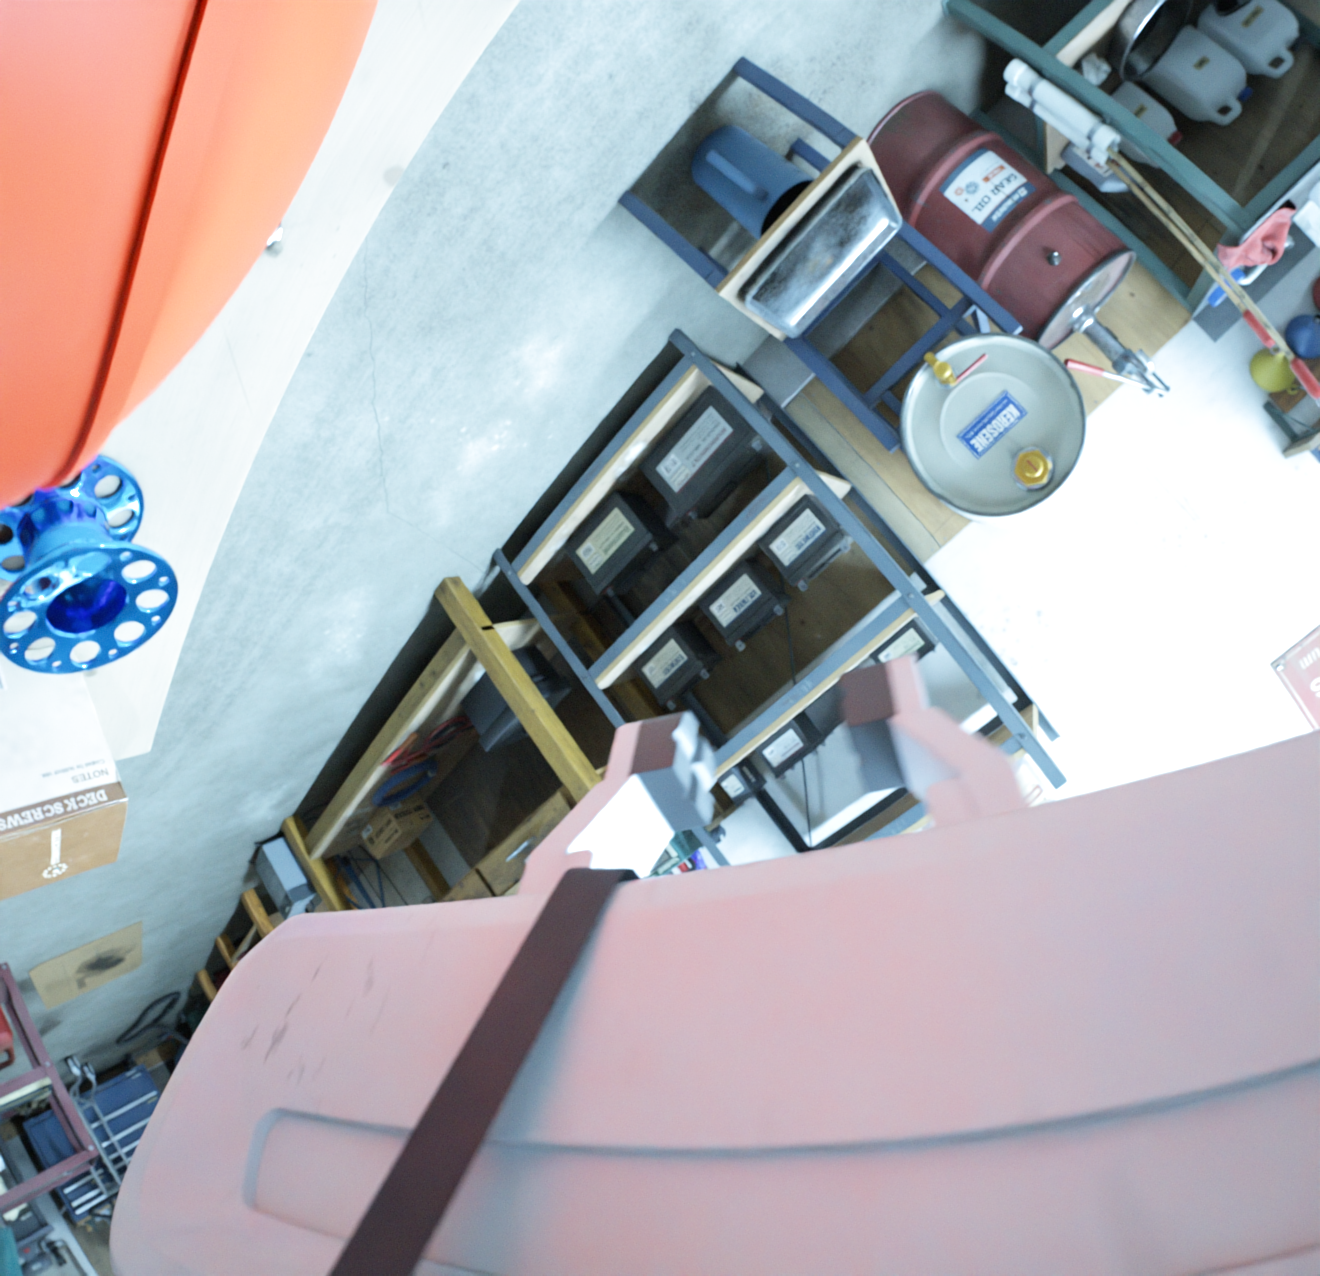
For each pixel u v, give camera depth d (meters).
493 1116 0.068
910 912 0.075
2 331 0.059
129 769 1.697
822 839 2.294
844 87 1.305
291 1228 0.069
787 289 1.300
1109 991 0.059
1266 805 0.064
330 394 1.219
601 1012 0.081
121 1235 0.066
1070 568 1.816
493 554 2.172
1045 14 1.378
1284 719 1.571
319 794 2.833
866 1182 0.057
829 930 0.078
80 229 0.058
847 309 1.977
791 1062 0.068
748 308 1.230
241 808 2.409
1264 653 1.581
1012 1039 0.060
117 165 0.057
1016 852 0.075
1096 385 1.695
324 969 0.106
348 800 2.550
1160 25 1.154
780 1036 0.070
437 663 2.189
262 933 3.137
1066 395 1.185
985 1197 0.051
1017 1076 0.057
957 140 1.403
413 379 1.337
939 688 2.046
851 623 2.140
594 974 0.086
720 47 1.047
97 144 0.053
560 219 1.216
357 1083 0.085
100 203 0.058
